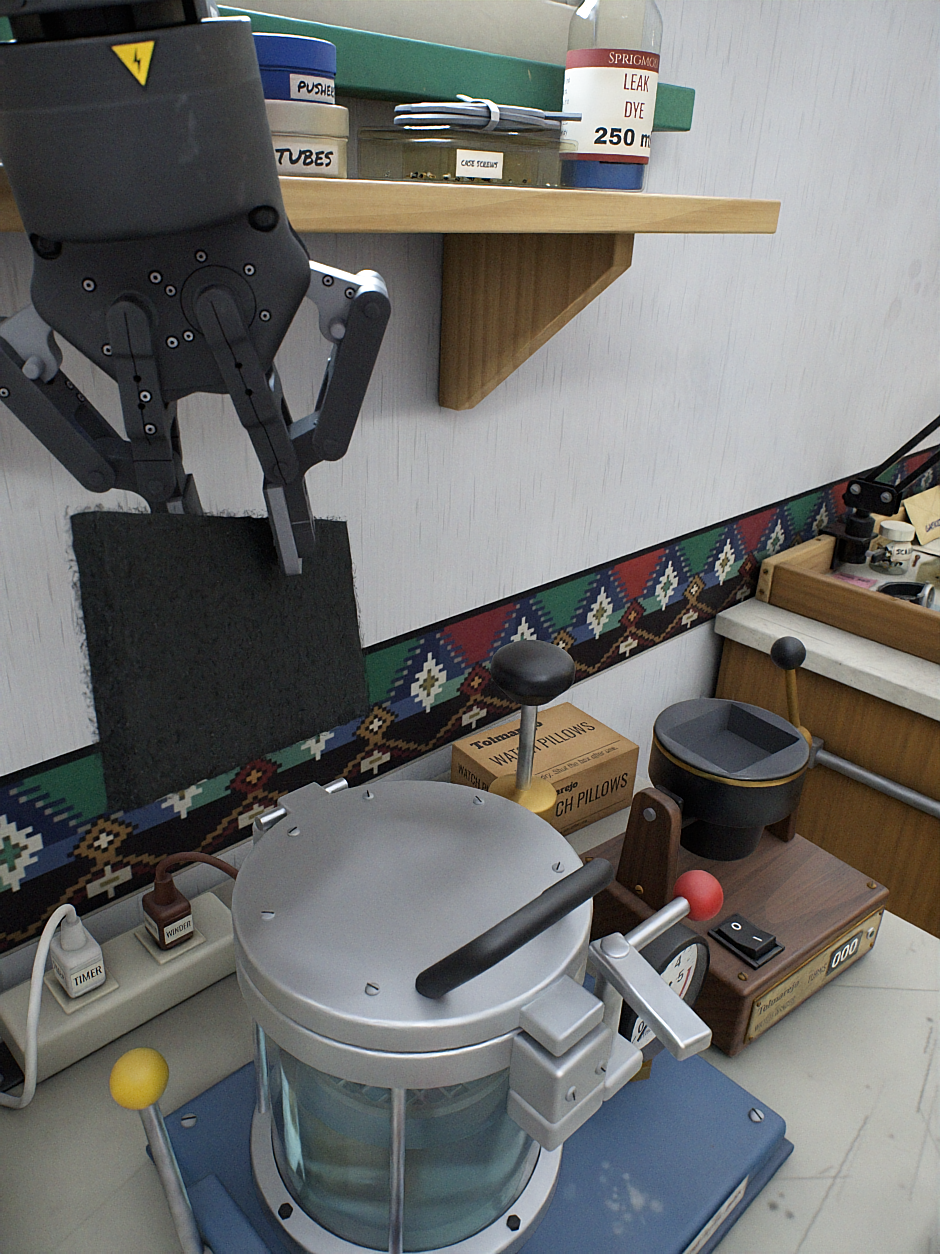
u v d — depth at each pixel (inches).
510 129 21.23
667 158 31.07
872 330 45.70
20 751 22.10
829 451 46.84
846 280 42.25
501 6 24.00
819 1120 21.33
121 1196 19.07
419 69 21.44
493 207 17.27
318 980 14.40
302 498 13.10
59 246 10.85
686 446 37.64
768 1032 23.52
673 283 33.53
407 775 32.31
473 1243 16.84
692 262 33.89
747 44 31.99
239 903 15.89
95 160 9.44
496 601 32.54
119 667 10.64
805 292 40.10
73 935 21.49
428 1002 14.11
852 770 40.72
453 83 22.20
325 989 14.26
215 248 11.00
